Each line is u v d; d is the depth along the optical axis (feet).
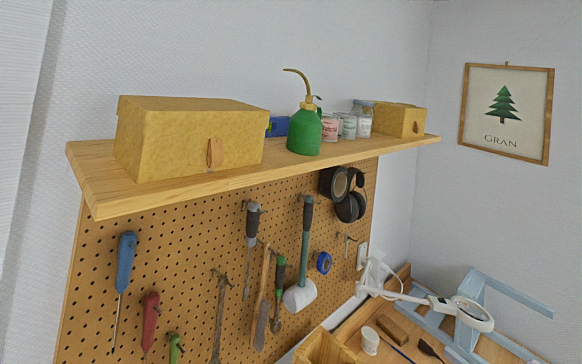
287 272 2.865
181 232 2.044
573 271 3.862
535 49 4.460
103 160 1.419
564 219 3.987
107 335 1.737
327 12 3.272
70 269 1.626
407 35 4.876
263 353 2.681
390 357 3.565
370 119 2.965
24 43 1.325
